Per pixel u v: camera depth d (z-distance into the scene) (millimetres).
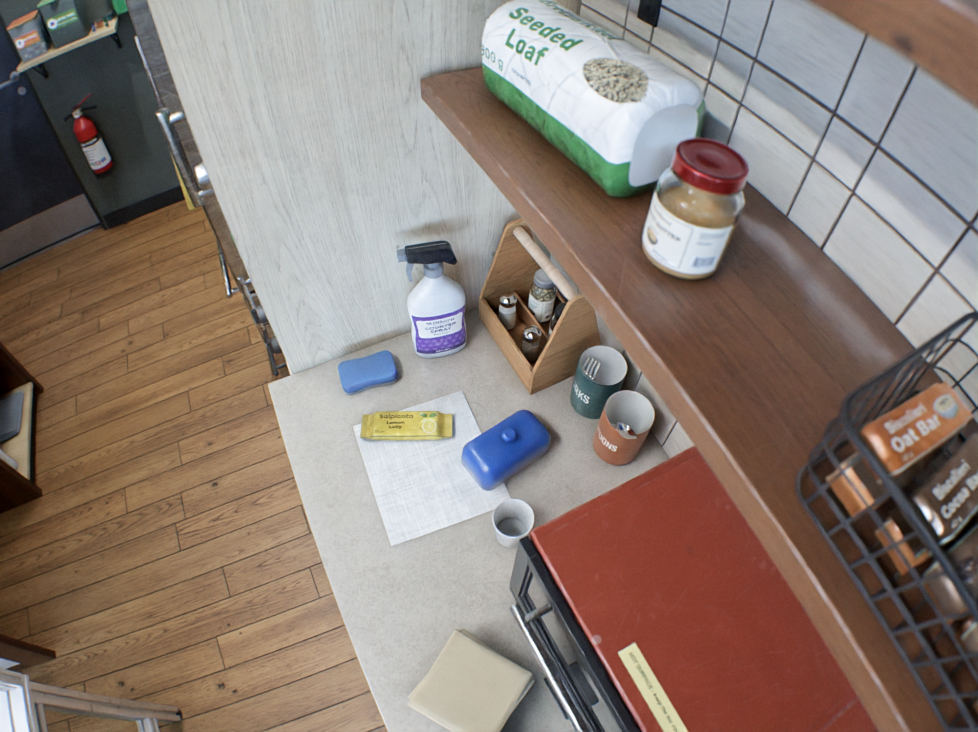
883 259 443
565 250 498
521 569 668
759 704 500
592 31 505
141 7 842
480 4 647
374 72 666
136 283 2450
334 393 1038
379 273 964
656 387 437
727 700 505
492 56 585
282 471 1911
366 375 1026
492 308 1132
